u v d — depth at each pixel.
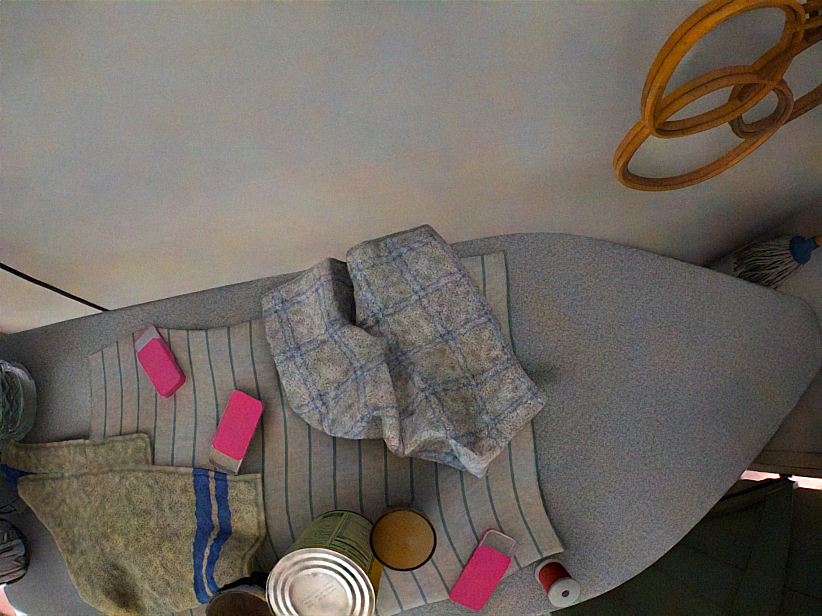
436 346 0.369
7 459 0.317
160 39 0.202
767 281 0.894
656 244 0.883
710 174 0.368
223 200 0.398
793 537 0.579
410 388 0.340
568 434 0.357
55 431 0.356
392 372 0.358
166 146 0.298
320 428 0.341
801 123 0.399
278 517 0.339
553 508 0.340
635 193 0.571
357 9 0.221
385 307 0.373
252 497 0.340
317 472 0.350
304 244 0.545
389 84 0.293
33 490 0.320
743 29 0.248
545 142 0.406
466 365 0.362
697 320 0.383
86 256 0.430
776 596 0.388
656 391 0.365
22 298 0.486
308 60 0.254
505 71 0.297
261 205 0.426
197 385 0.370
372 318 0.366
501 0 0.228
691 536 0.775
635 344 0.377
